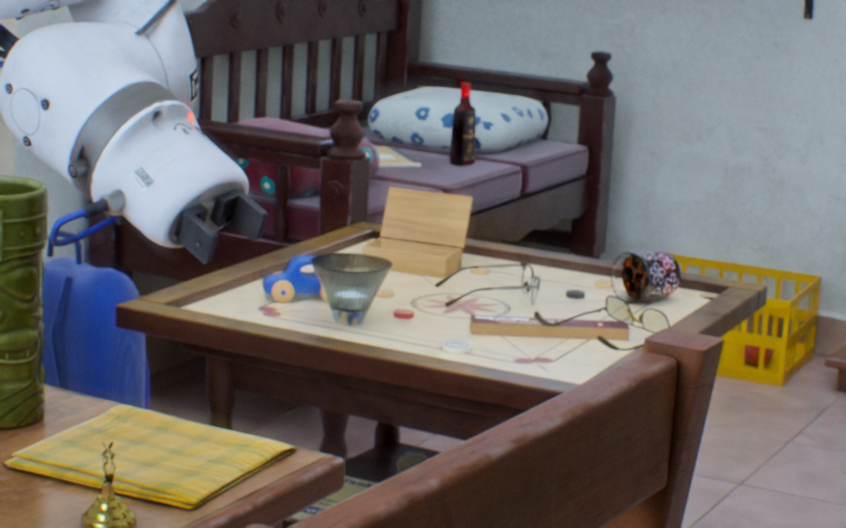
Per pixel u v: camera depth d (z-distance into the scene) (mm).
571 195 4359
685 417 996
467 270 3027
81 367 3268
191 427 1316
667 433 992
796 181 4464
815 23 4386
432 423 2543
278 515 1227
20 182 1332
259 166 3560
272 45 4118
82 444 1262
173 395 3865
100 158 1027
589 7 4646
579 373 2481
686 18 4533
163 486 1191
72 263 3387
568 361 2535
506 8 4750
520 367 2493
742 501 3434
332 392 2610
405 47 4636
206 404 3821
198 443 1287
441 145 4232
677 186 4607
